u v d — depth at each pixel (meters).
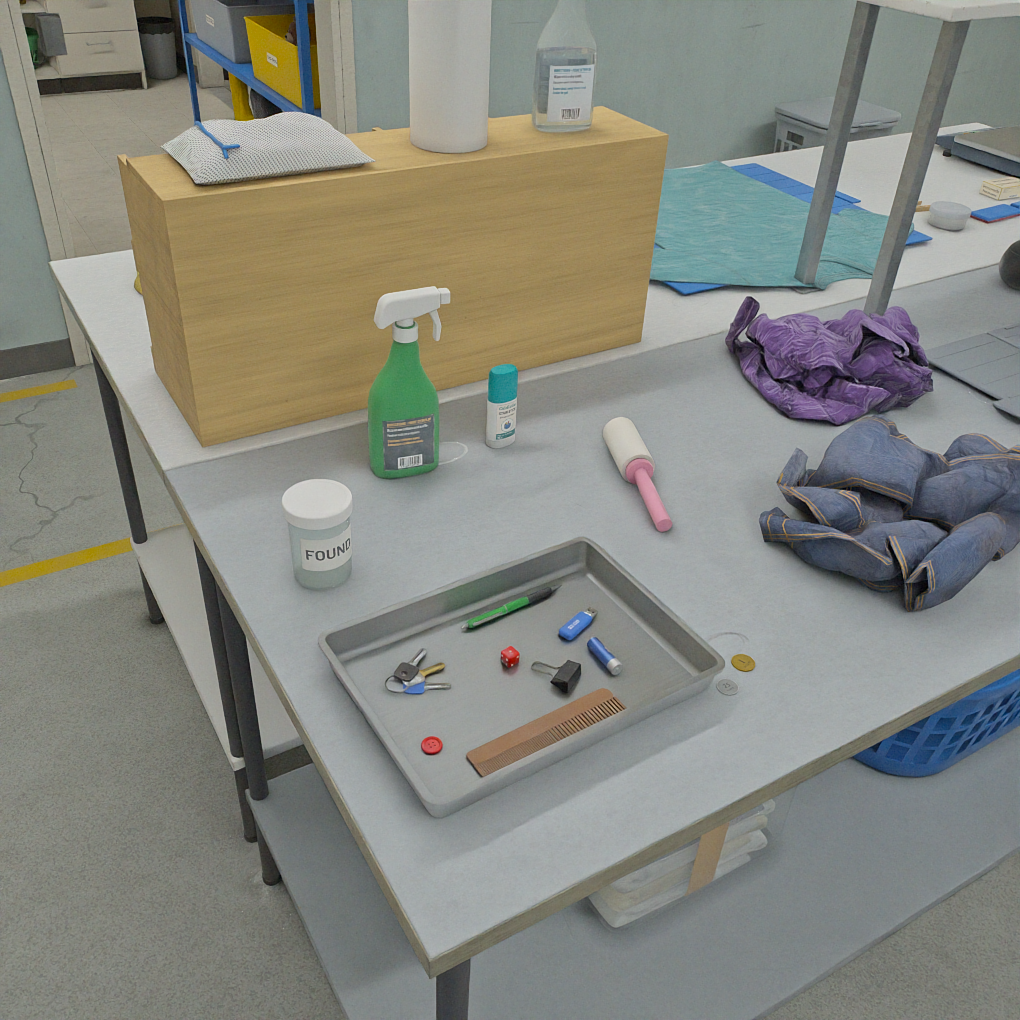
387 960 1.495
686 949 1.532
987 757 1.871
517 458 1.426
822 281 1.989
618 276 1.639
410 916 0.843
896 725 1.061
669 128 4.194
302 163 1.290
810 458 1.462
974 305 1.943
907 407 1.580
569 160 1.472
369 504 1.319
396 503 1.324
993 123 5.261
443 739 0.995
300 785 1.746
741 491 1.384
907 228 1.744
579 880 0.879
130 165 1.311
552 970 1.494
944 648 1.144
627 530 1.299
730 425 1.529
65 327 3.343
